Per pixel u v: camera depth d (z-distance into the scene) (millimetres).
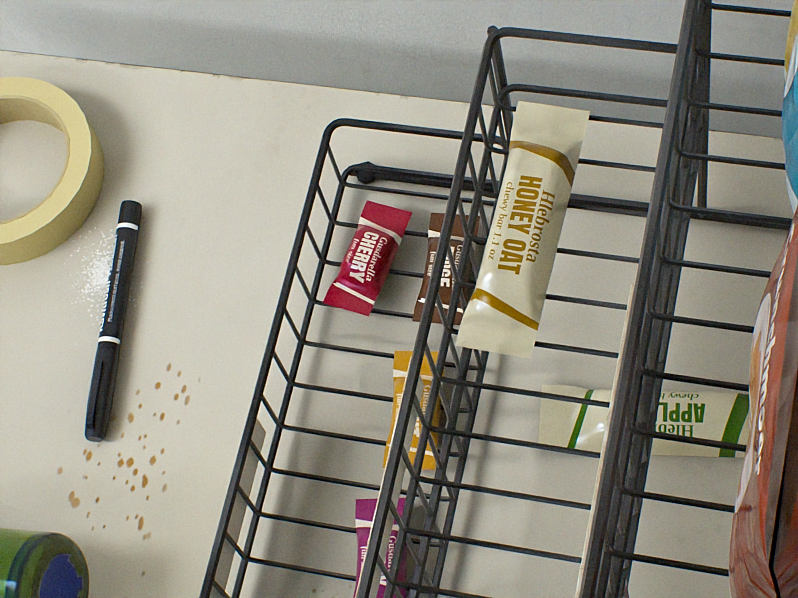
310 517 852
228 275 917
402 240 910
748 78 982
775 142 901
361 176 922
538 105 795
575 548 825
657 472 835
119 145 962
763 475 449
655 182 611
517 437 853
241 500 828
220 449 875
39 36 1121
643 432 623
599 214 899
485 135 784
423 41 1023
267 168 941
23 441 894
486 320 754
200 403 888
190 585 847
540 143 781
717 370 852
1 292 934
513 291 748
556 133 788
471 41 1011
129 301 919
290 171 938
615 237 892
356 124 876
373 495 852
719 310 866
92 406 880
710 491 827
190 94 969
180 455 877
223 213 933
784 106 571
